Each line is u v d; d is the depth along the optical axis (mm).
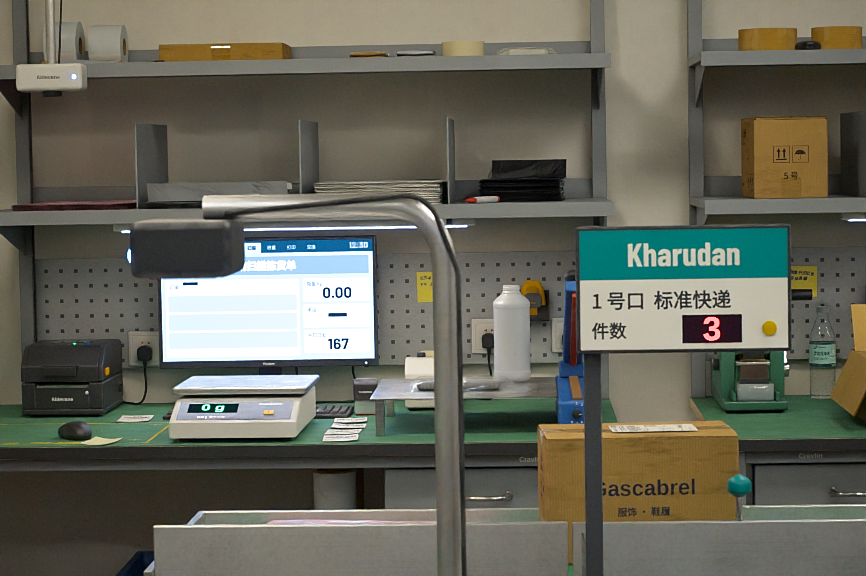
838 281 5272
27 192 5313
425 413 5057
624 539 2980
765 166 4899
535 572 2987
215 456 4565
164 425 4911
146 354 5321
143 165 4979
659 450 3164
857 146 4980
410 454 4548
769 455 4553
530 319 5248
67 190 5339
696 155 5240
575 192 5288
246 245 5203
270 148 5344
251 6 5325
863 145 4891
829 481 4572
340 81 5327
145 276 1850
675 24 5285
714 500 3171
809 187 4898
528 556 2986
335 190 4914
